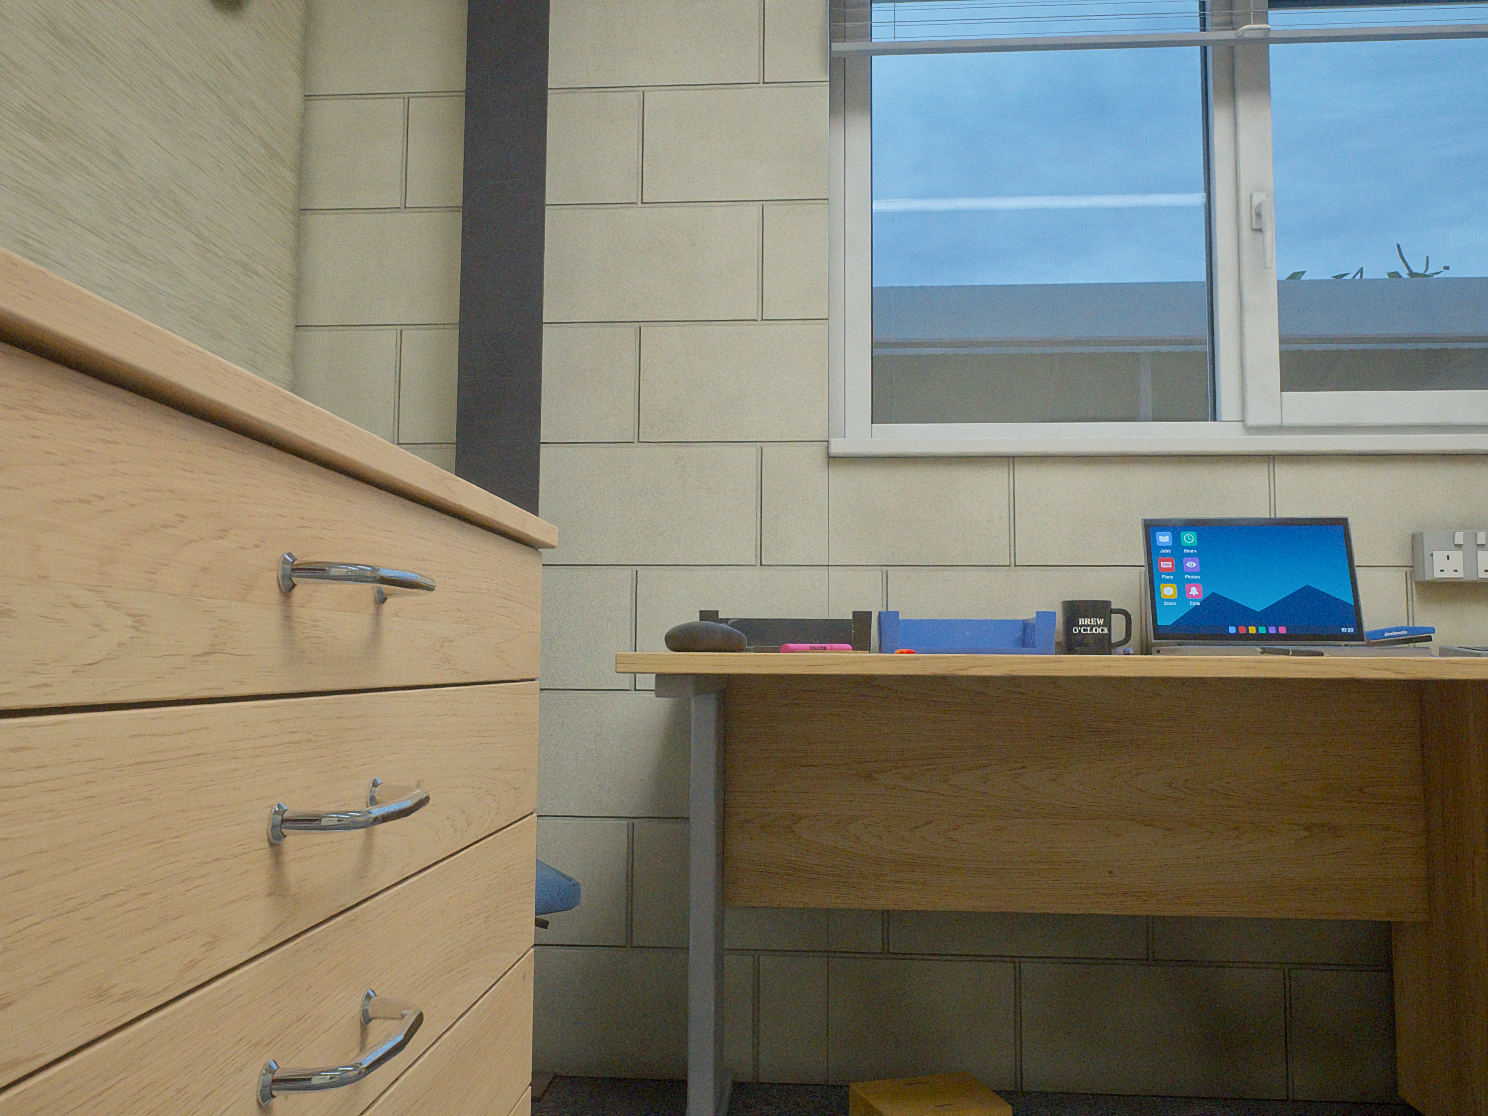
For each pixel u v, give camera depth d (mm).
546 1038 2115
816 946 2095
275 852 593
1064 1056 2049
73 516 433
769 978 2096
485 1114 963
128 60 1717
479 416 2116
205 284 1932
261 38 2123
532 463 2102
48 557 419
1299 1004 2029
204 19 1928
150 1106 483
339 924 672
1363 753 1891
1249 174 2233
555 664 2170
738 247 2211
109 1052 455
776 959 2098
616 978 2115
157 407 488
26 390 408
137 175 1740
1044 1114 1951
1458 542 2028
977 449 2123
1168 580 1970
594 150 2247
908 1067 2066
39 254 1523
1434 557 2031
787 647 1621
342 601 675
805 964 2093
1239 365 2226
